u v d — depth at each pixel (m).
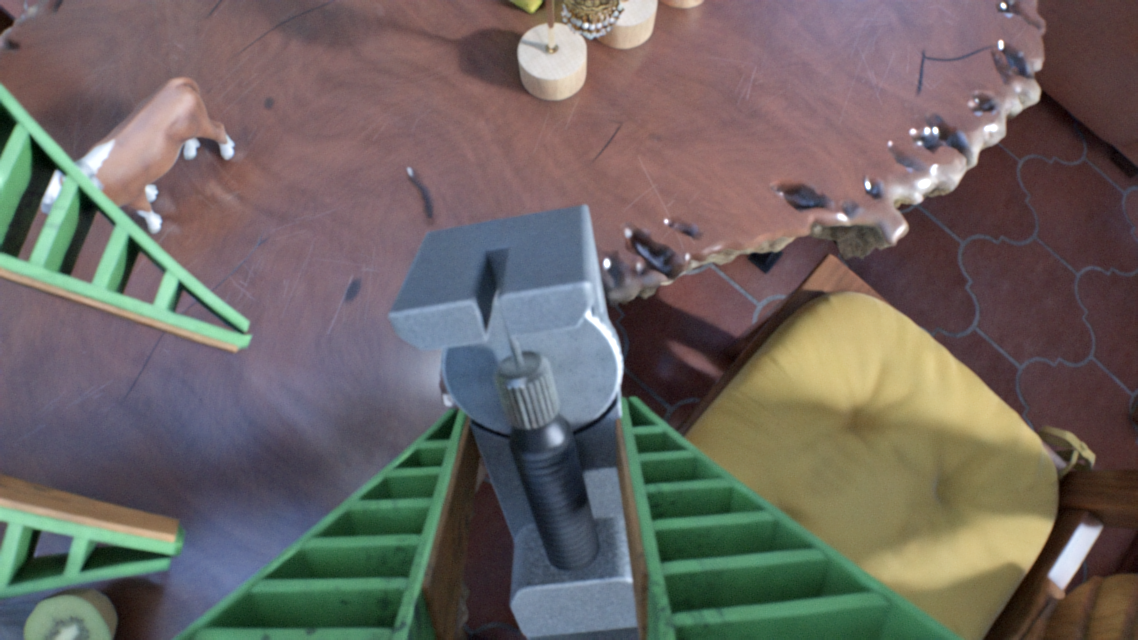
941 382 0.641
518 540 0.139
